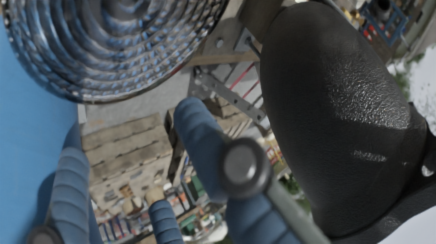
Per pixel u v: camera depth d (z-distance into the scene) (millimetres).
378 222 75
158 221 81
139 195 1768
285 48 145
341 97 103
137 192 1668
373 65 99
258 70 1382
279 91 147
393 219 68
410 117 83
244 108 1390
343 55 108
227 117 2194
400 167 73
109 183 1158
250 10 275
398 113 84
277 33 164
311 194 136
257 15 268
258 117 1394
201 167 51
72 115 78
